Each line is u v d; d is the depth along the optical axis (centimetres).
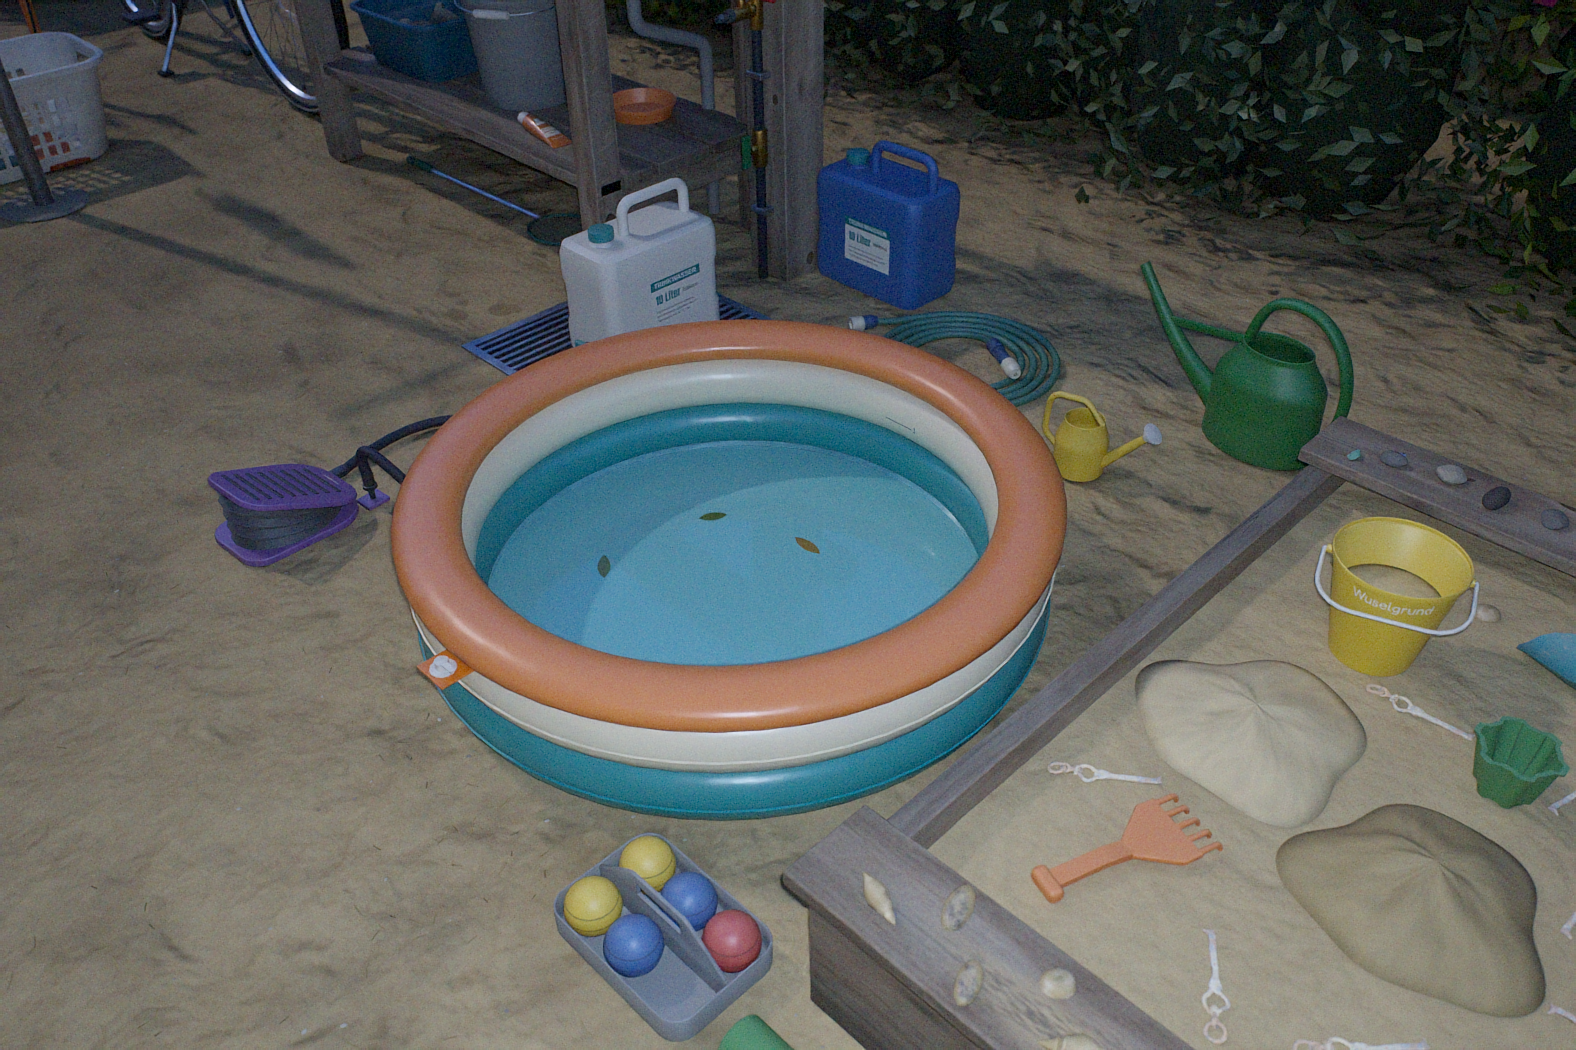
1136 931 138.2
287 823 174.5
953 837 148.8
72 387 265.9
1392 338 271.5
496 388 215.7
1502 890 136.6
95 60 351.0
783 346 227.9
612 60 427.1
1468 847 140.2
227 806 177.0
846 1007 144.8
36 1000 153.7
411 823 174.2
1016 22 330.0
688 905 154.2
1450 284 290.1
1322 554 165.2
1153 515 224.8
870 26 368.7
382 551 221.0
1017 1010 123.3
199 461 243.5
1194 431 245.2
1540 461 235.1
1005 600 171.0
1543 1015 129.8
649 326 262.9
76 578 216.3
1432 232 285.9
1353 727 160.2
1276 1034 128.5
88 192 347.9
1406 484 189.4
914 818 144.8
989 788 152.9
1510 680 167.0
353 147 360.6
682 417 236.4
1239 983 133.3
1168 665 169.4
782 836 170.7
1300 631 175.5
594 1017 150.4
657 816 173.9
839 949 139.6
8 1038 150.0
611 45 439.4
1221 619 177.8
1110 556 215.9
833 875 136.1
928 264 279.9
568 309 287.4
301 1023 150.7
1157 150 310.9
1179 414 250.1
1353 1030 128.8
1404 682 167.2
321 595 212.3
